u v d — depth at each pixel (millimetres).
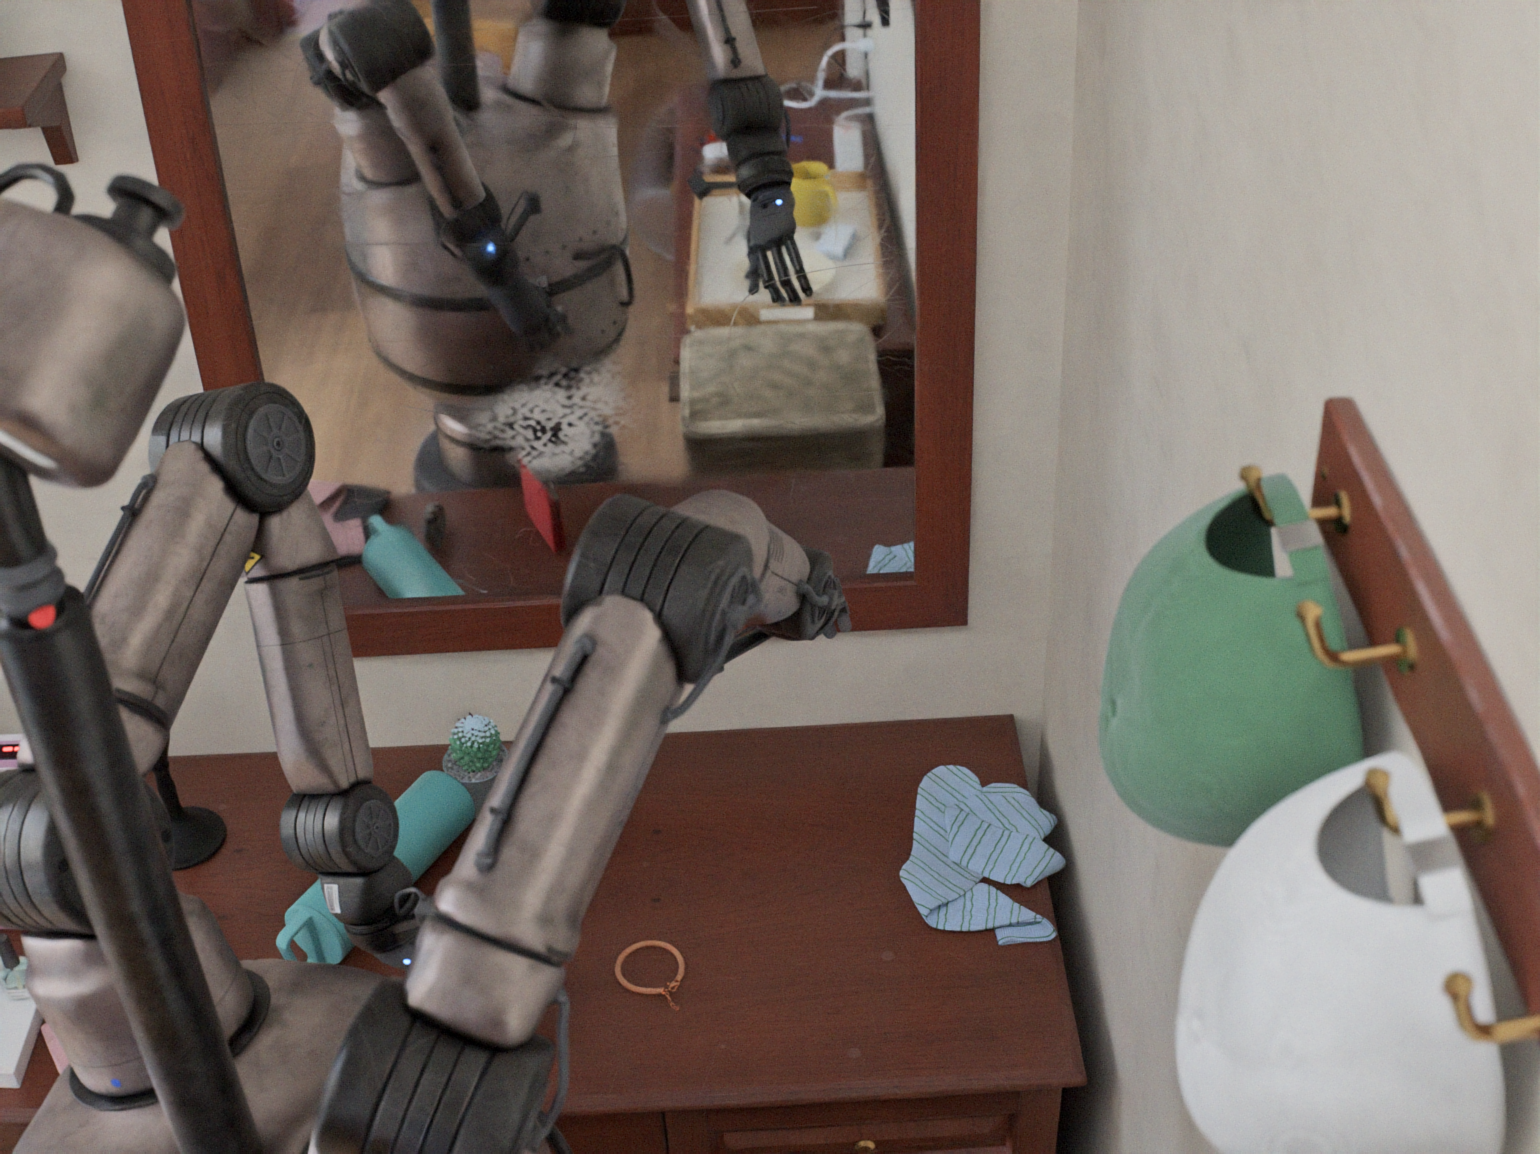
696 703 2132
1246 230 1165
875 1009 1811
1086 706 1861
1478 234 786
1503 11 736
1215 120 1222
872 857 1974
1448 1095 740
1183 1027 860
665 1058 1771
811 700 2137
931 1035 1783
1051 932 1864
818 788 2060
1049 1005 1806
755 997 1828
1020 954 1860
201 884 1968
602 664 1109
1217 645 935
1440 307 838
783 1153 1814
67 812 1004
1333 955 761
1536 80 710
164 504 1334
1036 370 1901
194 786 2090
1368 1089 748
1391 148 887
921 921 1900
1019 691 2142
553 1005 1827
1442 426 846
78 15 1639
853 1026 1795
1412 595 853
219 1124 1167
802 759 2098
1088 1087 1942
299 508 1426
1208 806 959
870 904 1921
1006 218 1802
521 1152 1073
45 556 930
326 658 1443
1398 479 912
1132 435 1565
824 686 2126
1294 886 789
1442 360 841
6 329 829
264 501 1380
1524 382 748
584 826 1085
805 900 1929
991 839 1975
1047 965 1847
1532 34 709
